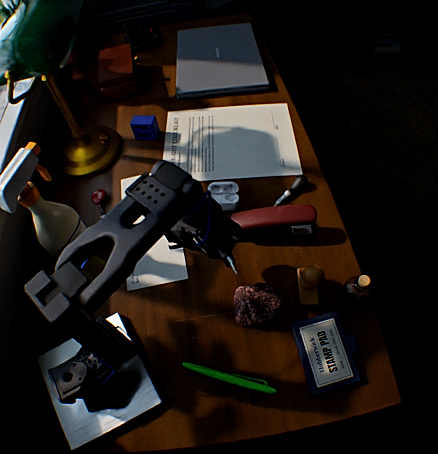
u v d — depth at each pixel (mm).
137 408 426
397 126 1705
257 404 434
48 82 529
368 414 1025
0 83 403
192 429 422
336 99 1842
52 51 394
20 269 584
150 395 435
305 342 458
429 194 1462
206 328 496
